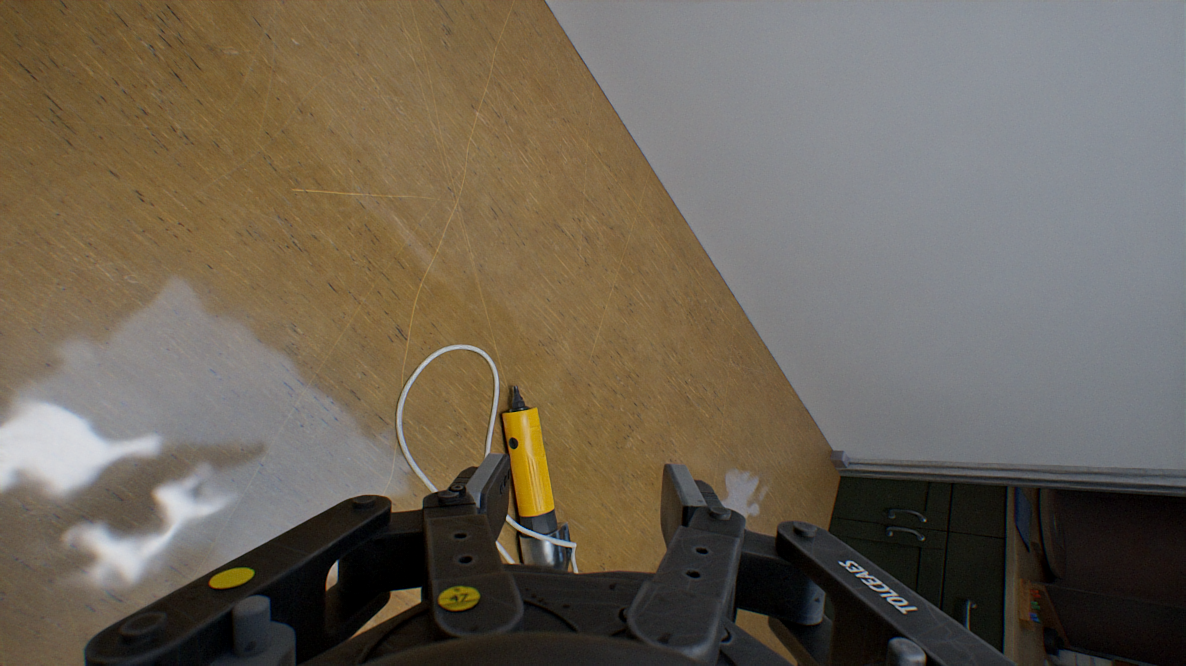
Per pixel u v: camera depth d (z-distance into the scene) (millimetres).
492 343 572
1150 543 1735
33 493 329
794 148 680
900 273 739
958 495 1691
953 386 840
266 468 415
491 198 595
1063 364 722
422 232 532
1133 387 699
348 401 463
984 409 845
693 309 836
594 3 665
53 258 348
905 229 689
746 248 835
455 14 594
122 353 365
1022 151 564
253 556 93
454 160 568
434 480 508
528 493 538
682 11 623
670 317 793
